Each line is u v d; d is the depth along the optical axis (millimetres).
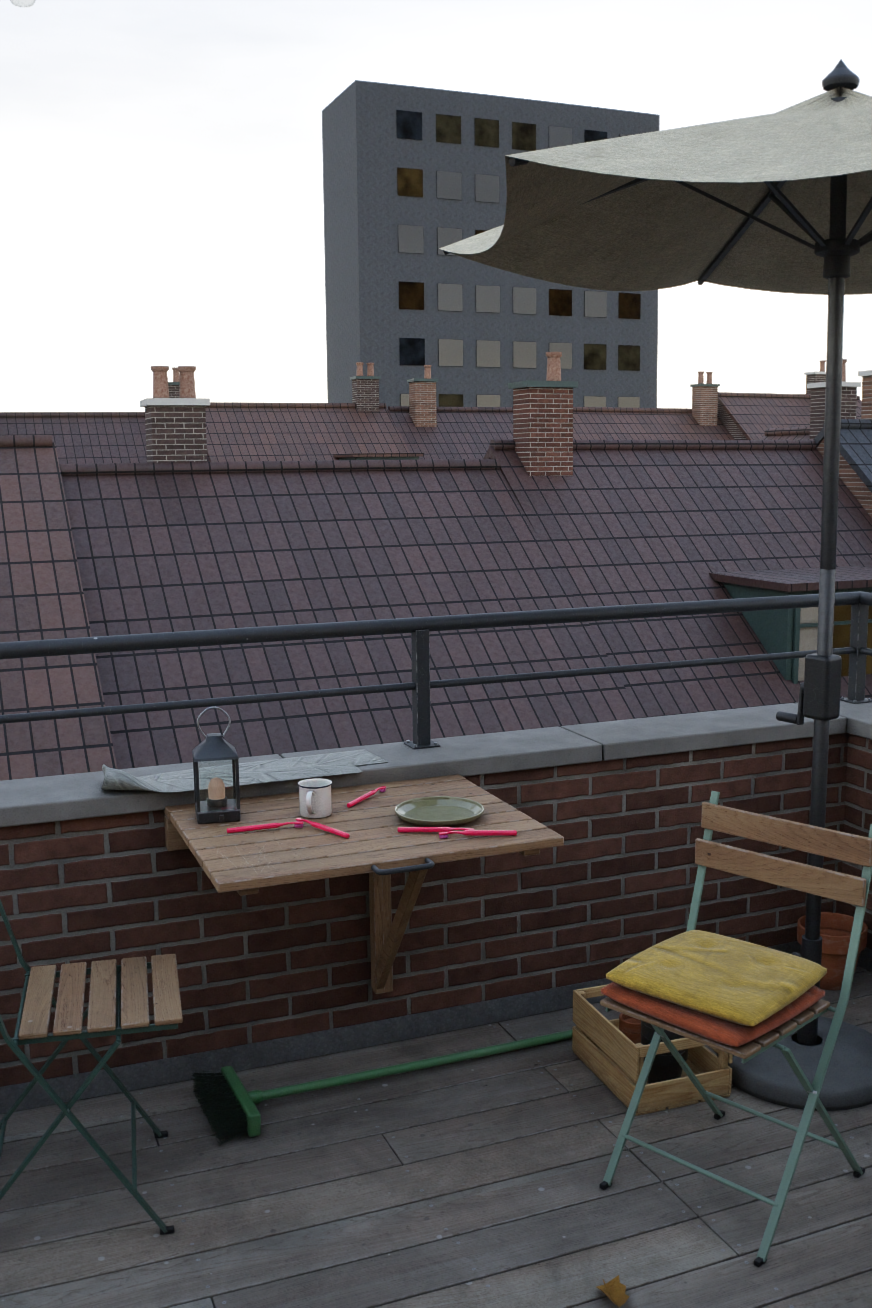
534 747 3442
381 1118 2983
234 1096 2975
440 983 3416
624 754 3505
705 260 3645
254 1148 2851
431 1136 2900
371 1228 2543
